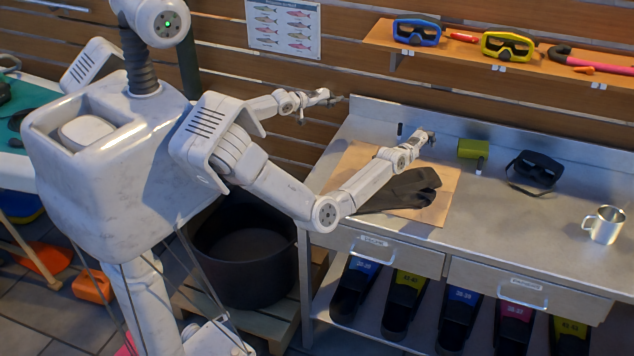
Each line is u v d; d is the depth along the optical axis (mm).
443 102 2049
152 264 1307
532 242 1638
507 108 1962
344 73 2143
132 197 1135
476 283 1681
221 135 1102
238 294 2259
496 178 1877
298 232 1899
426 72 2002
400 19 1727
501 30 1648
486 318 2180
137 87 1200
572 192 1816
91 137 1139
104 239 1140
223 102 1139
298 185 1295
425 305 2234
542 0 1695
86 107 1242
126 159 1087
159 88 1234
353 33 2023
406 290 2218
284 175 1266
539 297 1613
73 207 1151
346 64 2115
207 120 1124
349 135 2088
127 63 1175
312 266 2559
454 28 1861
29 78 2732
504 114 1980
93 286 2488
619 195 1802
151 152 1130
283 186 1265
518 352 2051
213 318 2341
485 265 1622
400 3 1882
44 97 2581
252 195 2528
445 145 2032
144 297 1413
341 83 2177
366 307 2229
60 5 2448
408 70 2026
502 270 1607
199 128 1118
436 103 2063
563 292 1565
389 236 1703
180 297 2421
